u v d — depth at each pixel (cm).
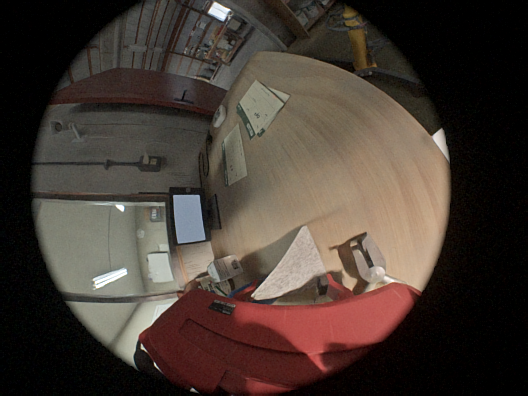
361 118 6.3
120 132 39.1
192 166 59.2
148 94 42.2
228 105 32.7
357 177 7.8
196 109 62.2
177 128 67.2
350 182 8.5
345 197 9.0
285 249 15.3
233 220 28.2
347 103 7.2
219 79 300.9
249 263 22.3
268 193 19.0
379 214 5.4
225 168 32.0
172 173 50.5
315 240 11.5
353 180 8.2
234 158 28.2
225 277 20.9
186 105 56.7
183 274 30.8
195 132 74.6
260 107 19.8
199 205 35.6
